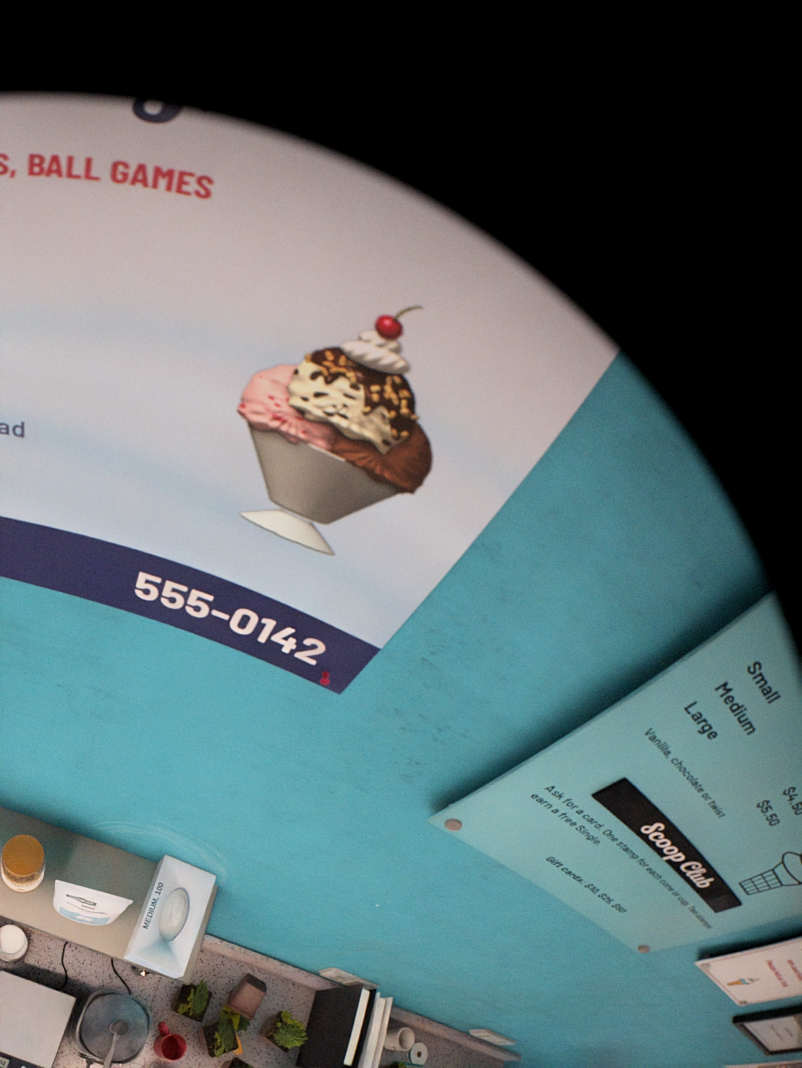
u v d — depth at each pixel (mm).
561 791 452
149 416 325
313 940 1374
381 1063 1694
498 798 528
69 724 851
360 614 430
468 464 238
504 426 193
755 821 256
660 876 442
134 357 276
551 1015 1126
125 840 1228
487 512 265
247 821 928
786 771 183
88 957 1755
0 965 1744
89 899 1092
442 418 217
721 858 335
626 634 264
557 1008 1065
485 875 730
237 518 393
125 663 660
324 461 303
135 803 1034
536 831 537
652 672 271
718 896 377
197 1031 1712
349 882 979
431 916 952
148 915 1185
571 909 673
